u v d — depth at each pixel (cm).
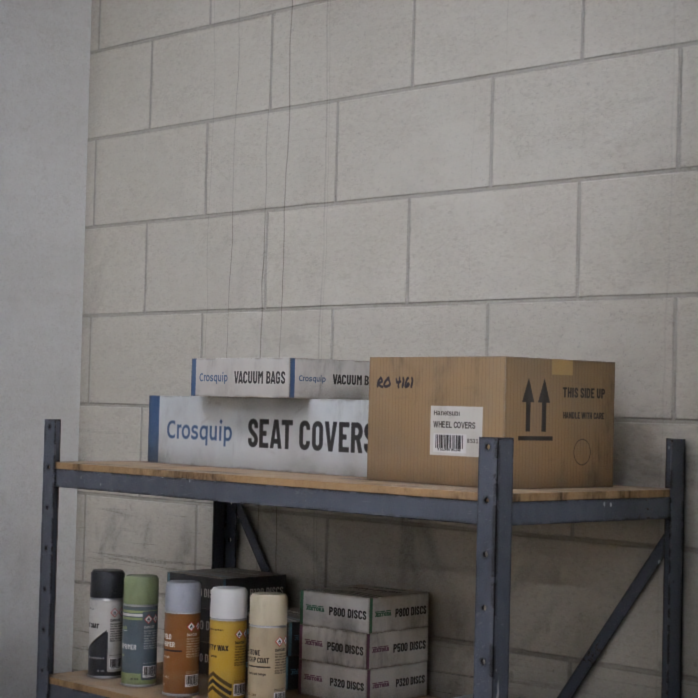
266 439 312.2
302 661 312.7
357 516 332.4
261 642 290.8
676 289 281.0
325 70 344.1
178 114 377.8
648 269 285.2
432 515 255.5
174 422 332.9
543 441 267.0
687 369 278.8
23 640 389.4
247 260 359.0
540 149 303.0
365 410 293.1
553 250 299.9
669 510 274.9
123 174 391.5
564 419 270.4
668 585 274.2
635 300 286.8
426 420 273.2
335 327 339.0
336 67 341.8
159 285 380.3
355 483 268.4
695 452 277.1
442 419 270.6
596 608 290.1
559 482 269.5
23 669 389.4
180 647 307.0
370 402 282.8
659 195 284.2
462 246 315.4
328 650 308.6
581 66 297.1
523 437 263.9
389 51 331.2
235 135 363.5
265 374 305.5
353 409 295.4
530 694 299.7
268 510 351.1
